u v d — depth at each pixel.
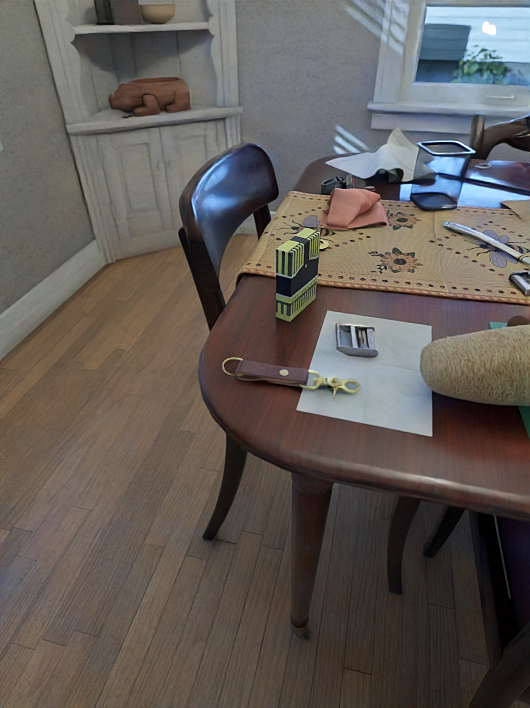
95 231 2.151
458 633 0.972
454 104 1.962
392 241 0.725
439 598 1.028
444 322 0.553
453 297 0.593
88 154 1.957
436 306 0.580
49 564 1.090
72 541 1.135
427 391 0.458
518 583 0.622
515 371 0.393
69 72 1.775
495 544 0.673
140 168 2.114
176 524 1.170
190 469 1.303
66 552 1.113
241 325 0.548
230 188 0.768
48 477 1.283
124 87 1.957
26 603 1.021
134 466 1.312
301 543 0.695
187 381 1.596
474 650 0.947
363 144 2.140
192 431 1.415
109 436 1.399
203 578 1.063
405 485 0.376
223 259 2.305
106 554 1.109
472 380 0.405
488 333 0.423
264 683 0.903
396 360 0.496
